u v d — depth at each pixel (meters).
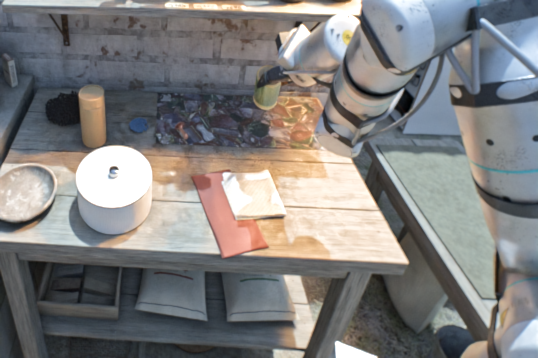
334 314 1.088
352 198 1.071
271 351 1.573
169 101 1.440
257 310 1.321
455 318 1.684
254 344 1.292
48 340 1.604
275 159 1.196
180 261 0.956
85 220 0.998
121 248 0.947
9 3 1.116
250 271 1.032
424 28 0.439
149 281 1.377
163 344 1.472
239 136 1.281
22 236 0.971
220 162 1.186
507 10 0.431
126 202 0.944
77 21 1.404
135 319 1.358
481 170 0.495
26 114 1.376
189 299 1.333
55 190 1.051
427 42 0.445
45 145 1.245
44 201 1.052
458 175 1.521
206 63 1.456
